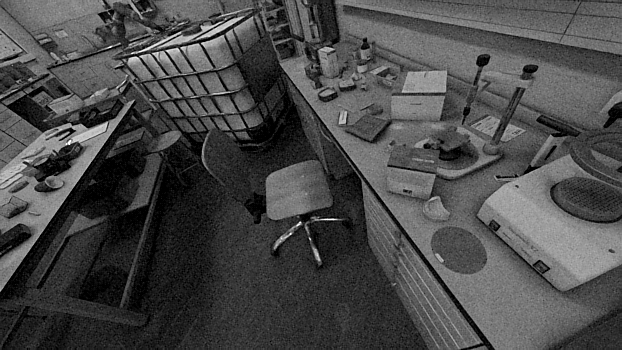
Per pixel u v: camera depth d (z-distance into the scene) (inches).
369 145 34.86
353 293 50.77
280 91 103.65
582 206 16.35
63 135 76.02
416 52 46.61
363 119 39.67
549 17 23.15
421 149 24.84
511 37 29.14
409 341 42.85
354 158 33.52
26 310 57.53
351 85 48.36
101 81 222.51
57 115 88.42
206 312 54.83
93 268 72.21
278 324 49.65
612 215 15.51
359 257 56.20
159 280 63.90
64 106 86.28
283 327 49.03
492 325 17.12
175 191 91.25
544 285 18.14
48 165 55.56
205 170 90.77
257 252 63.43
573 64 24.55
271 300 53.52
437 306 25.97
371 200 34.87
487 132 31.36
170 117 92.90
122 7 136.71
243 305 54.11
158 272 65.85
